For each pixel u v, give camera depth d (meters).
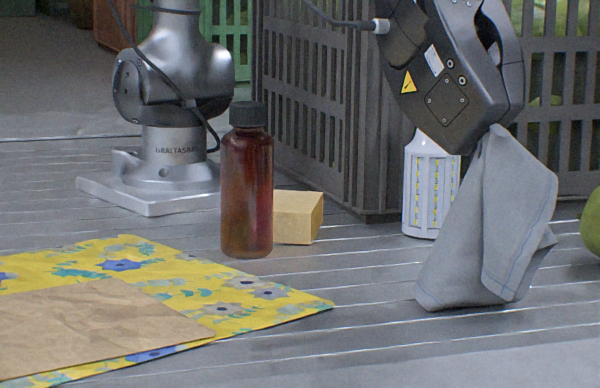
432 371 0.767
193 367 0.757
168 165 1.197
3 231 1.082
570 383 0.765
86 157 1.424
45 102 1.849
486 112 0.841
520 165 0.855
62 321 0.832
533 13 1.136
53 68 2.277
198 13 1.188
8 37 2.866
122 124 1.628
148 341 0.793
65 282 0.925
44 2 3.583
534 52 1.145
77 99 1.885
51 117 1.677
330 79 1.173
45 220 1.119
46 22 3.307
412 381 0.754
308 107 1.235
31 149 1.461
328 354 0.785
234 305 0.877
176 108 1.183
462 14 0.862
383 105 1.097
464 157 1.162
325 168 1.200
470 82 0.840
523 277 0.888
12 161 1.393
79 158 1.417
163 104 1.179
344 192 1.146
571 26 1.153
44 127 1.595
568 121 1.174
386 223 1.134
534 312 0.880
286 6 1.279
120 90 1.170
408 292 0.923
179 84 1.179
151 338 0.800
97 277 0.940
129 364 0.759
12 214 1.144
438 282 0.866
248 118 0.978
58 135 1.537
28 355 0.766
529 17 1.136
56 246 1.031
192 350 0.790
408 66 0.888
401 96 0.897
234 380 0.740
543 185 0.863
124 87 1.167
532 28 1.139
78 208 1.169
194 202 1.165
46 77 2.144
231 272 0.957
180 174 1.189
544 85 1.156
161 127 1.192
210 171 1.208
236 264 0.990
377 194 1.119
